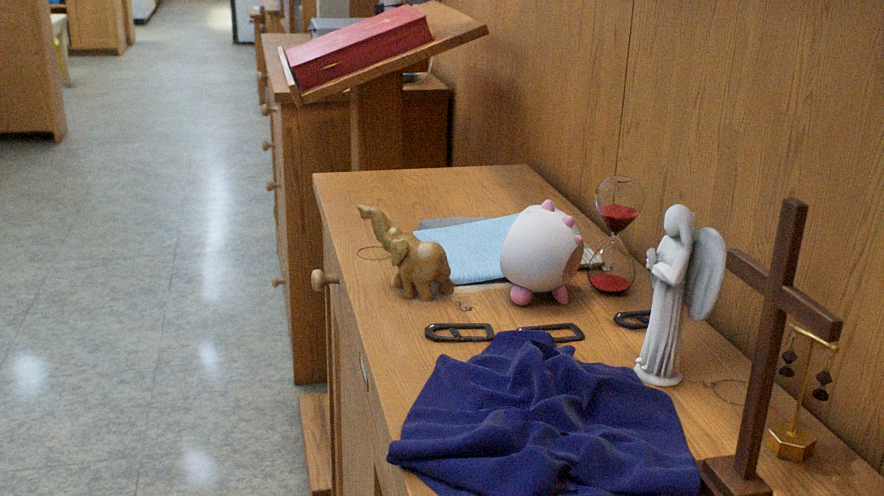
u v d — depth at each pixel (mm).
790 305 611
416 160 2257
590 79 1333
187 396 2360
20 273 3109
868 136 744
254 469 2061
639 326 980
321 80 1586
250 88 6374
